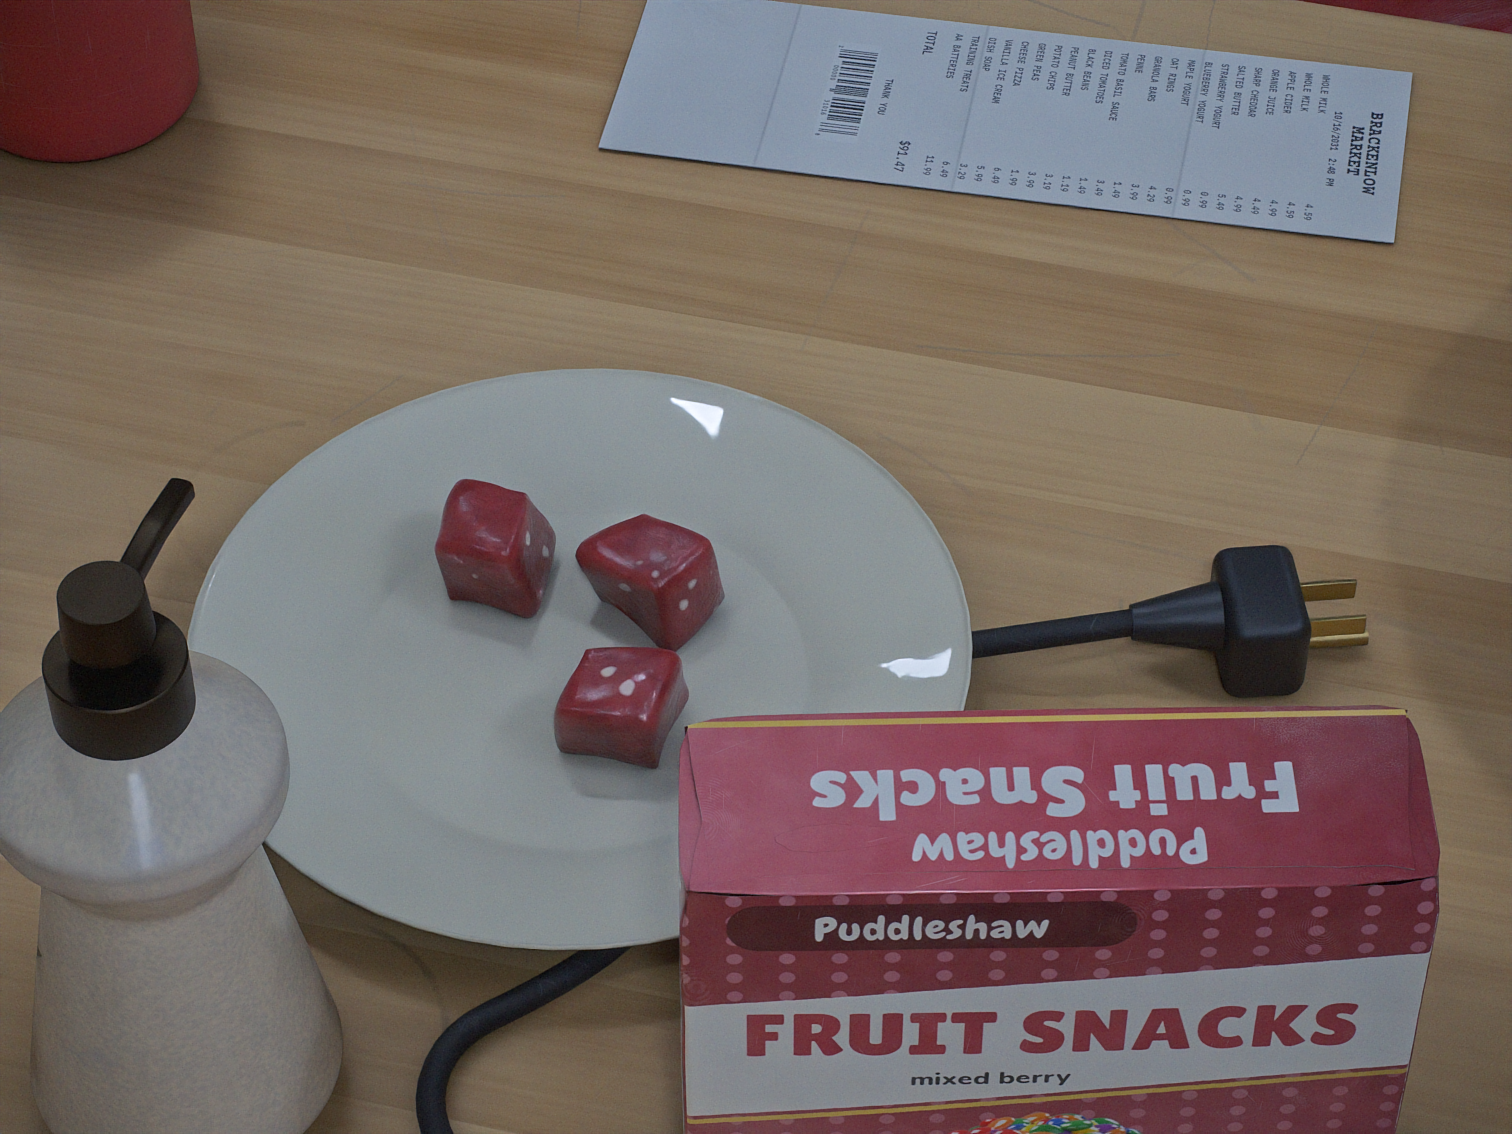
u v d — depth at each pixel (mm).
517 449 1063
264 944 874
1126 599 1042
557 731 986
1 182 1161
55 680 816
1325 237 1142
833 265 1134
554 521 1054
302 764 985
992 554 1054
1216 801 806
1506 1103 928
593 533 1051
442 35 1209
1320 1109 848
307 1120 907
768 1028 822
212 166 1166
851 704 1001
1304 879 792
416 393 1098
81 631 801
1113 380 1101
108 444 1084
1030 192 1155
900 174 1161
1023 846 798
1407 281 1129
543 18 1214
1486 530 1059
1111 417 1090
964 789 809
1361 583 1046
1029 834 801
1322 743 817
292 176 1163
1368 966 811
